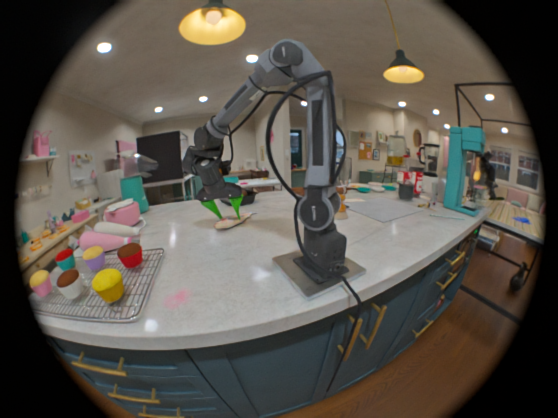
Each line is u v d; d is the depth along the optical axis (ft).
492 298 2.900
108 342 0.553
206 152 1.368
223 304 0.911
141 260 1.143
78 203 5.405
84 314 0.548
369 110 12.725
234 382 1.057
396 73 2.668
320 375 1.438
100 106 6.647
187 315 0.806
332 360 1.381
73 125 4.642
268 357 1.094
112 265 1.149
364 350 1.629
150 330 0.662
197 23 1.429
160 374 0.825
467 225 1.677
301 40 5.219
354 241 1.585
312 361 1.308
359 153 13.393
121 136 10.153
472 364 1.584
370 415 1.609
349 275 1.076
